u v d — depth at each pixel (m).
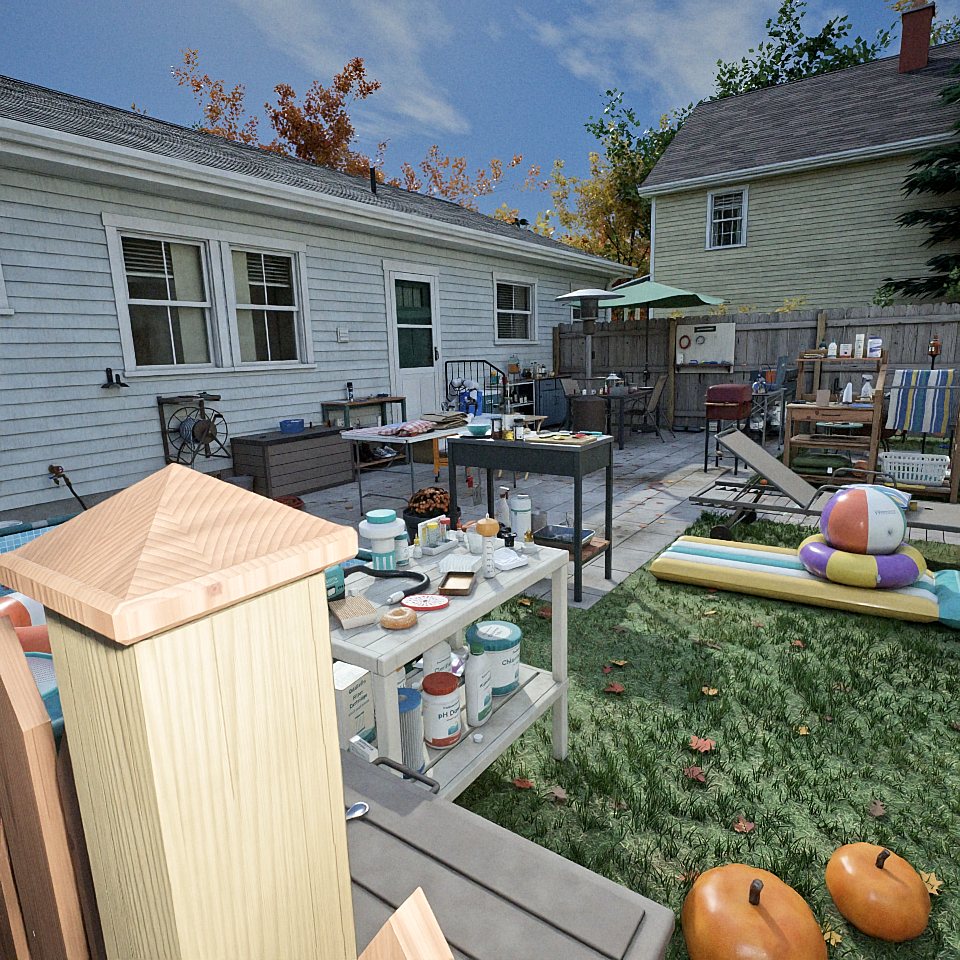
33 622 2.105
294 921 0.293
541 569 1.873
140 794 0.245
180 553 0.235
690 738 2.250
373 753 1.531
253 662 0.261
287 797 0.283
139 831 0.253
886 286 13.724
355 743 1.569
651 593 3.575
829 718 2.335
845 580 3.201
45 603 0.238
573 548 3.509
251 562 0.246
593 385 11.287
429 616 1.546
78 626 0.251
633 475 6.823
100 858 0.286
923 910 1.426
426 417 5.388
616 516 5.205
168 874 0.244
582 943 0.897
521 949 0.882
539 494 6.070
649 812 1.885
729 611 3.304
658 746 2.211
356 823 1.128
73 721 0.274
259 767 0.268
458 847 1.066
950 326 8.218
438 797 1.199
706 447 6.810
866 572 3.135
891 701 2.442
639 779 2.045
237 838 0.263
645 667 2.755
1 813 0.543
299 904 0.295
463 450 3.753
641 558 4.157
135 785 0.247
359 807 1.163
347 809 1.172
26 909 0.510
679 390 10.413
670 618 3.171
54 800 0.448
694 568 3.618
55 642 0.269
